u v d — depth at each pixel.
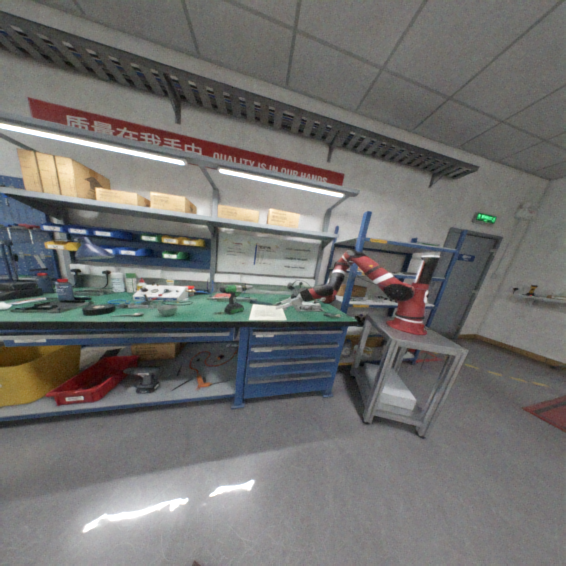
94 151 1.021
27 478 0.584
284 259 1.432
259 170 0.846
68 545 0.460
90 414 0.827
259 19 0.826
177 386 0.931
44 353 0.916
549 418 1.041
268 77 1.081
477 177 1.667
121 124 1.011
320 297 0.782
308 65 0.998
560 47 0.834
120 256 1.164
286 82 1.101
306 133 1.192
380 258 1.679
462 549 0.511
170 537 0.487
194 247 1.244
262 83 1.106
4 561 0.430
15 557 0.436
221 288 0.791
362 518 0.557
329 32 0.850
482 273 2.069
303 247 1.440
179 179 1.150
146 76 0.898
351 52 0.921
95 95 0.959
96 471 0.618
